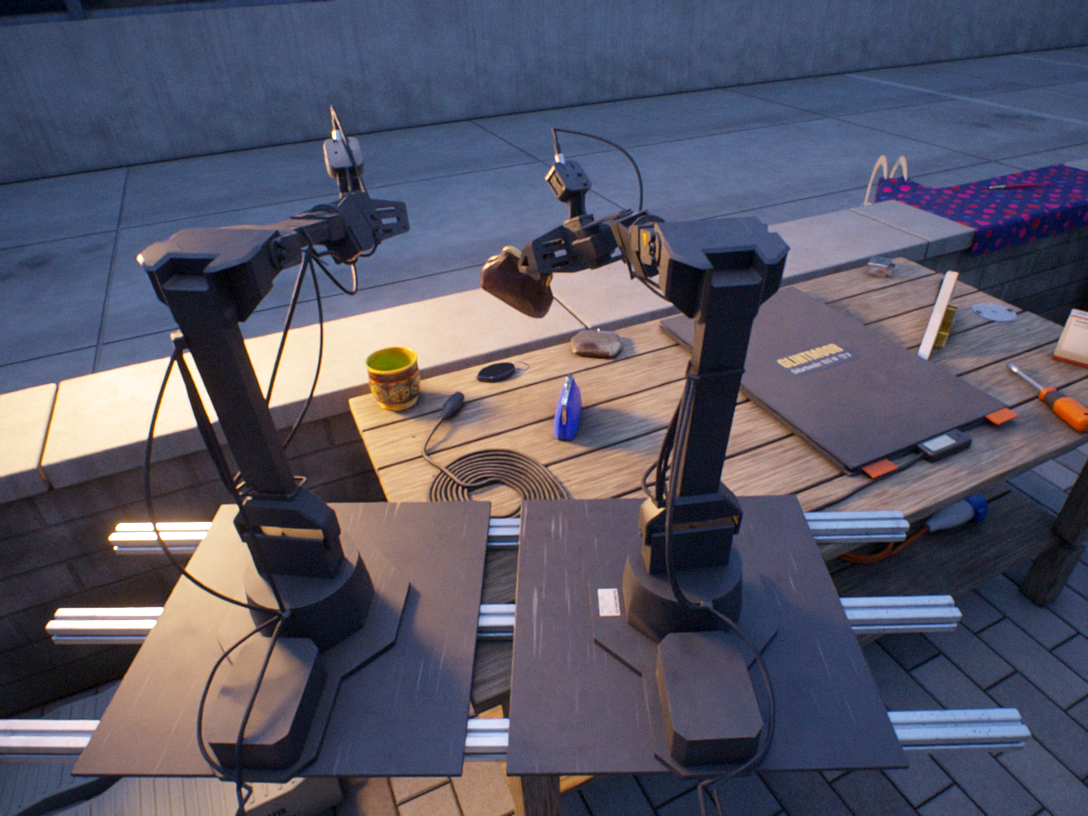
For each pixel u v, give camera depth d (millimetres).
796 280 1664
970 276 2000
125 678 741
